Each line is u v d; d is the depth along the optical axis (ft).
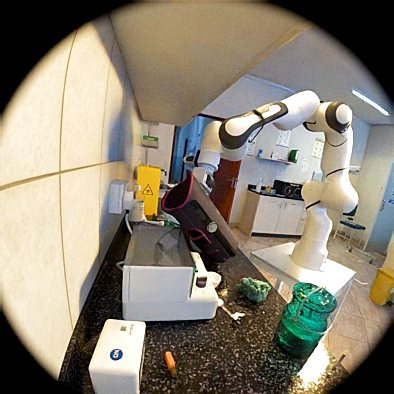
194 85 1.923
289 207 11.903
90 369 0.715
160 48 1.258
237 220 13.321
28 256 0.543
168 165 11.231
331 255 10.888
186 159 2.340
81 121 0.876
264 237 12.255
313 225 2.663
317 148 13.112
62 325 0.807
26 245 0.531
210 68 1.487
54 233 0.724
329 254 11.002
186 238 2.935
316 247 2.671
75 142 0.843
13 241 0.464
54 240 0.727
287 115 2.043
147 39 1.148
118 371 0.736
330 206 2.473
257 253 3.025
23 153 0.475
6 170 0.410
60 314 0.790
